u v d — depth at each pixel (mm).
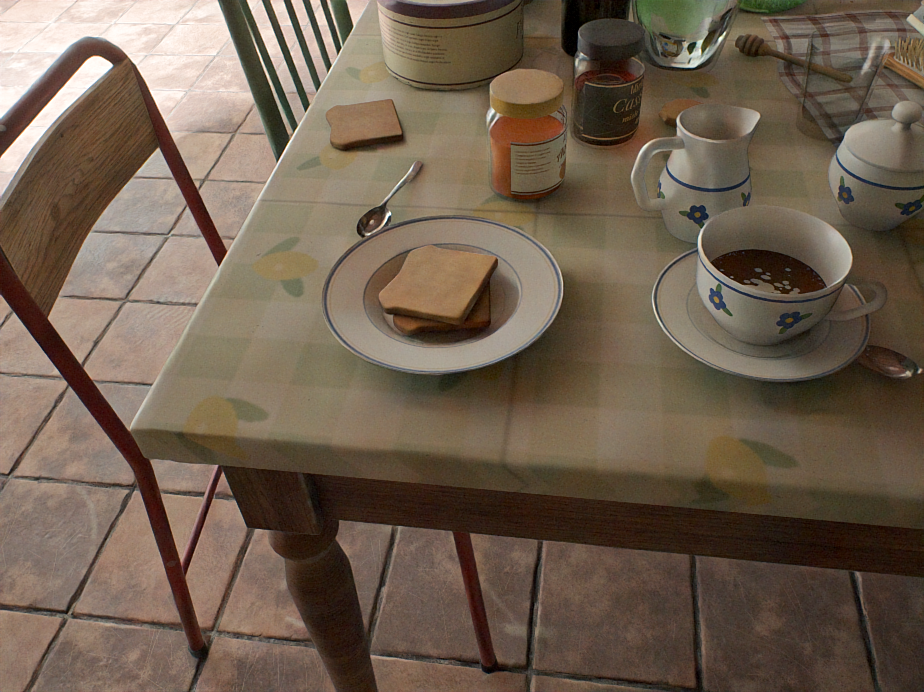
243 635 1286
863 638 1231
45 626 1311
